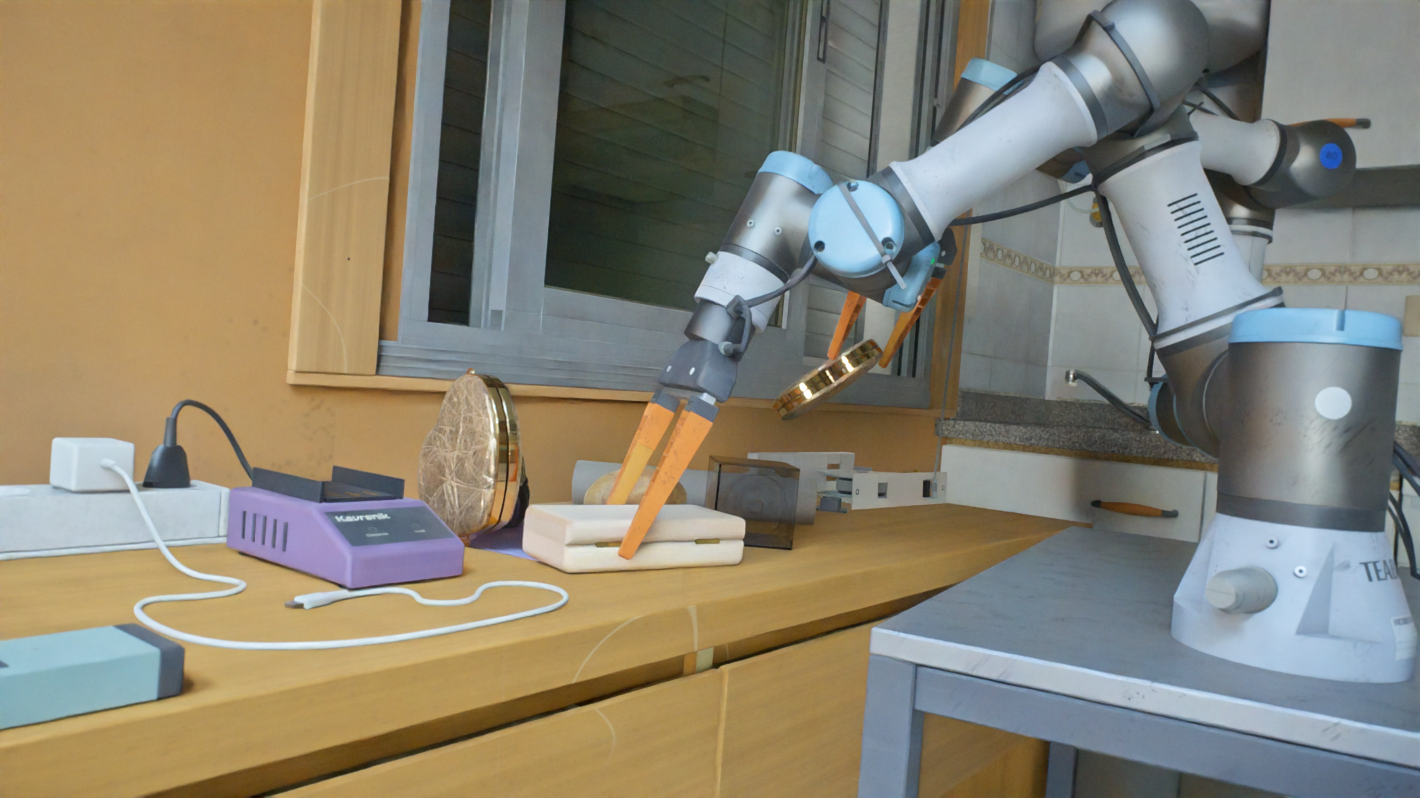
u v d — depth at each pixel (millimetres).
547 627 582
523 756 564
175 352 835
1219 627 581
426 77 1003
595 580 725
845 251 659
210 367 858
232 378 874
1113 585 796
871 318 2028
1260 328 591
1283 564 568
